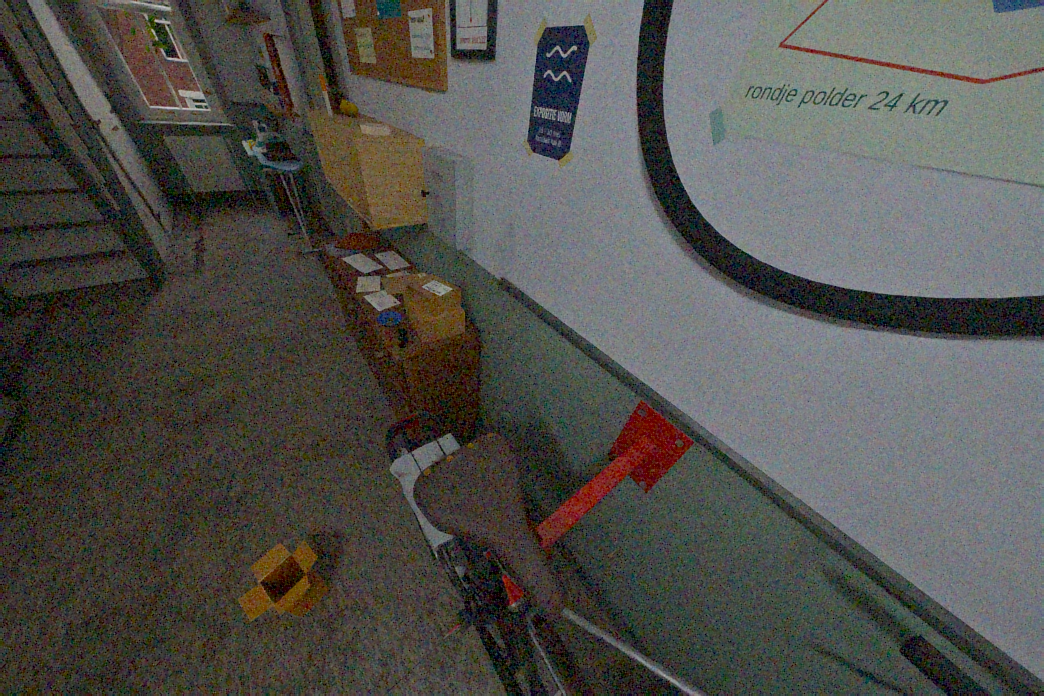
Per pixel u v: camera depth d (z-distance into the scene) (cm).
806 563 54.8
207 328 229.1
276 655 107.7
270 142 298.4
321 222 400.3
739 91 40.3
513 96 71.4
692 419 63.1
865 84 32.4
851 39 32.2
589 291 73.5
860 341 39.5
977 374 33.2
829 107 34.9
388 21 101.4
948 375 34.8
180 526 133.5
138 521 133.3
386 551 134.4
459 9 74.2
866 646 51.6
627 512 91.9
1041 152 26.5
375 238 180.2
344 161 120.6
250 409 180.9
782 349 46.6
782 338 46.1
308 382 200.5
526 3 60.6
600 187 61.6
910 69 30.1
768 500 56.4
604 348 76.1
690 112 45.5
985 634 39.7
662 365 64.4
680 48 43.8
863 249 36.6
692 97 44.7
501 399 137.5
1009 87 26.6
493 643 84.8
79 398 174.9
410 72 101.4
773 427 51.4
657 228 55.3
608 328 72.8
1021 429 32.2
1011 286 29.8
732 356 52.7
